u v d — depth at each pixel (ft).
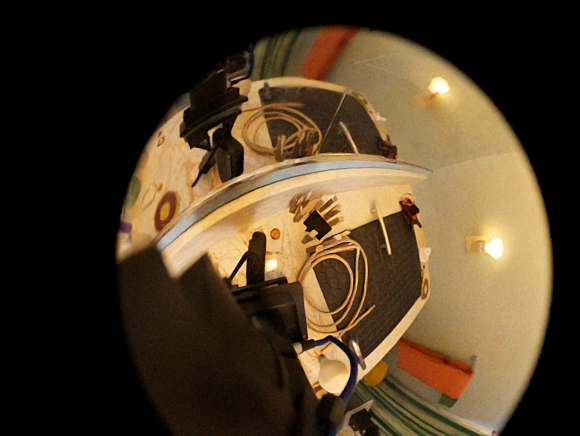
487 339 1.025
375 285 1.306
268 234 0.839
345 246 0.861
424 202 1.560
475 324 1.265
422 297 1.816
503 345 0.686
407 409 2.909
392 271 1.425
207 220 0.404
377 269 1.307
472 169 0.714
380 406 3.482
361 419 1.430
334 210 0.848
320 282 1.031
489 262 0.922
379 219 1.177
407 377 3.542
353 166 0.739
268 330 0.273
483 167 0.563
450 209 1.246
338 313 1.122
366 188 1.217
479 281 1.127
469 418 1.037
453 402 1.472
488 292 1.001
